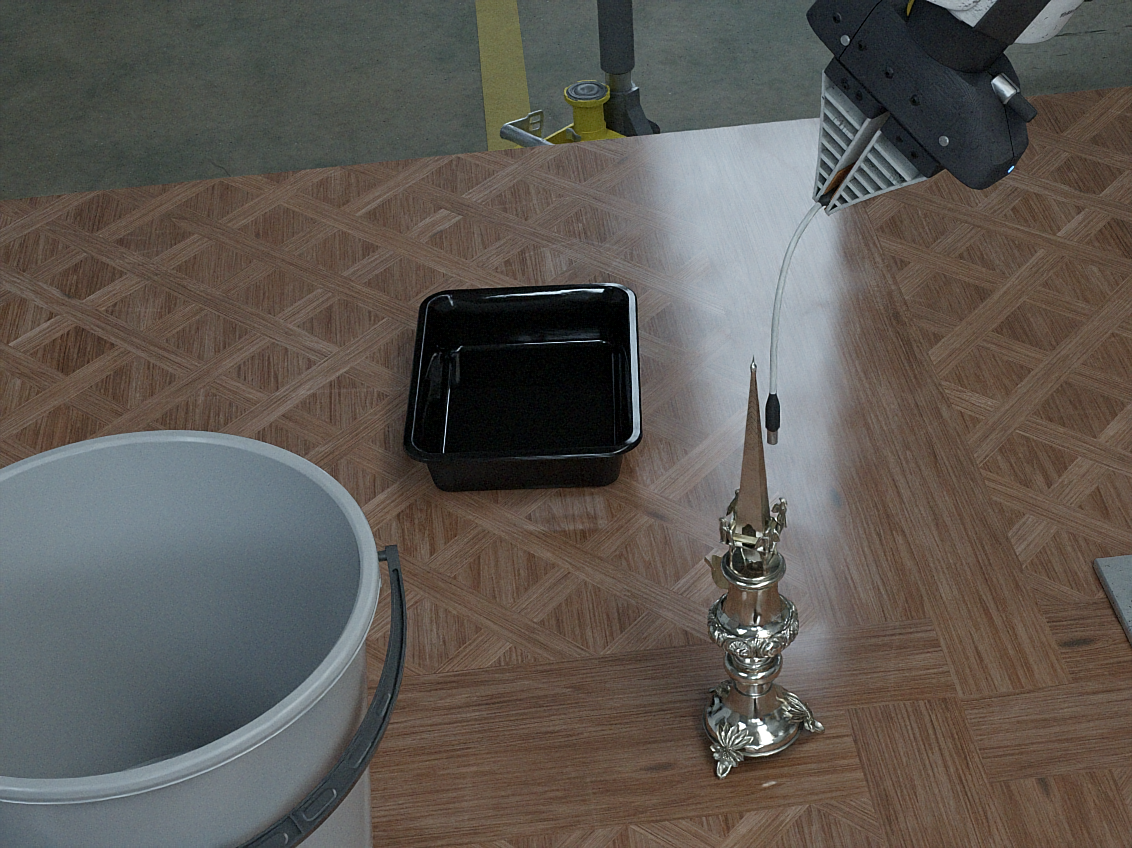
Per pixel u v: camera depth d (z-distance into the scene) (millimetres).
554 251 1713
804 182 1782
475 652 1314
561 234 1735
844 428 1487
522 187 1805
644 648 1308
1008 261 1658
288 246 1747
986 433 1471
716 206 1758
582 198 1783
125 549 1157
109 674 1196
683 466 1461
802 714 1223
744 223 1732
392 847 1183
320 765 1003
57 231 1792
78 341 1644
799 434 1484
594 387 1546
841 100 1077
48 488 1119
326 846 1045
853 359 1558
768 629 1161
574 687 1282
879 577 1350
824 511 1410
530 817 1195
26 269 1742
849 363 1554
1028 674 1267
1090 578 1337
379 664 1311
